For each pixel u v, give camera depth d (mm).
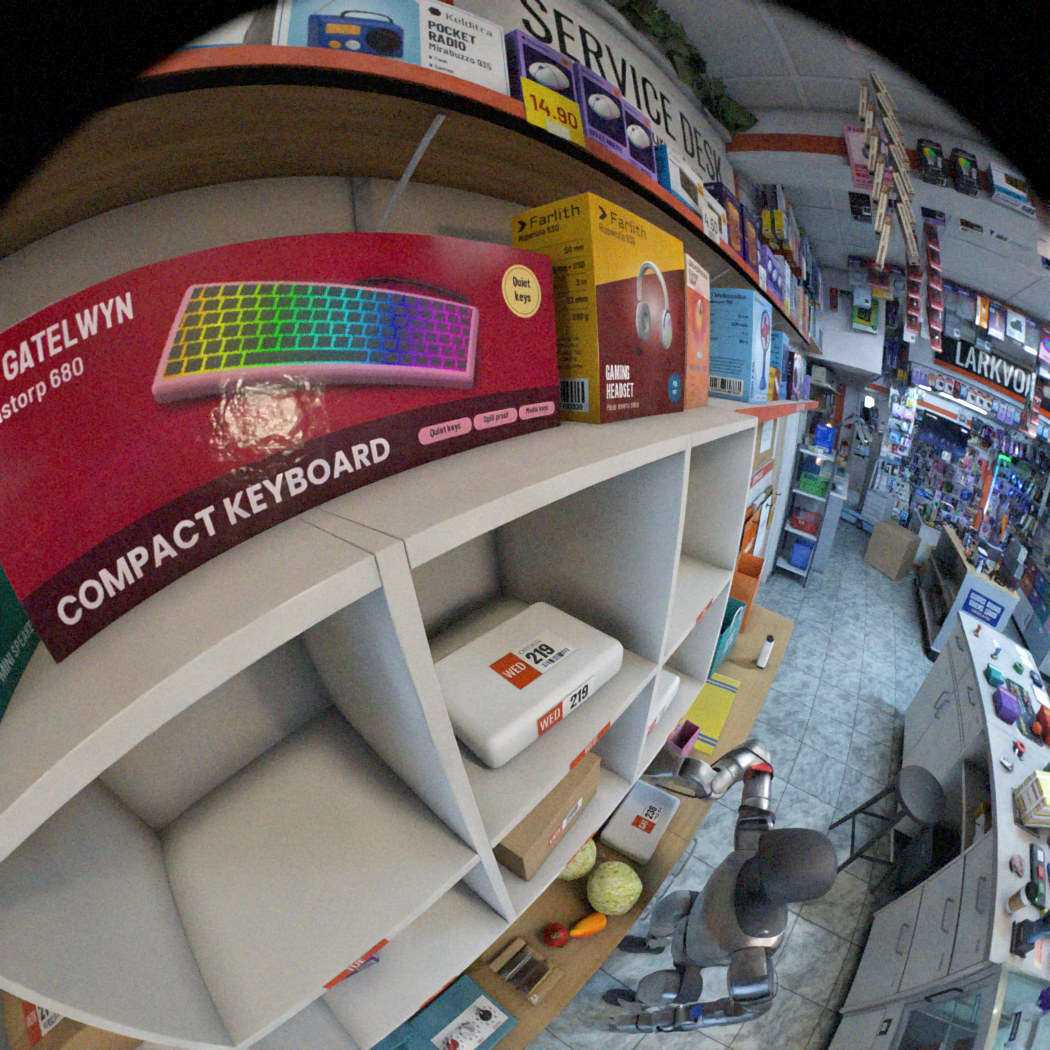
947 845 1105
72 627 114
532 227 254
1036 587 2056
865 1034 602
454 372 239
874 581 3363
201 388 129
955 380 1713
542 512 481
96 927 119
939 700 1419
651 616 447
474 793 358
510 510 190
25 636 119
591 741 397
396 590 159
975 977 339
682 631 520
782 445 2562
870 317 1526
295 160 134
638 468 362
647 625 458
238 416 151
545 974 599
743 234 512
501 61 93
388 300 179
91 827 183
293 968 221
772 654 1329
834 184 451
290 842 314
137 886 201
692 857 1617
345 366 183
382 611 168
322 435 194
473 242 192
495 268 215
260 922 248
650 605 440
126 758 263
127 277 67
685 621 537
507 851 481
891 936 861
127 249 100
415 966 425
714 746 1053
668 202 294
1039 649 1877
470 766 382
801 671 2464
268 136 89
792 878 401
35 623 95
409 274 177
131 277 69
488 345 248
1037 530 2236
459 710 381
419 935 462
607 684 456
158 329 96
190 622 122
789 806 1721
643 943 1298
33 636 128
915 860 1155
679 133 389
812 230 1094
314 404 181
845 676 2369
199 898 254
